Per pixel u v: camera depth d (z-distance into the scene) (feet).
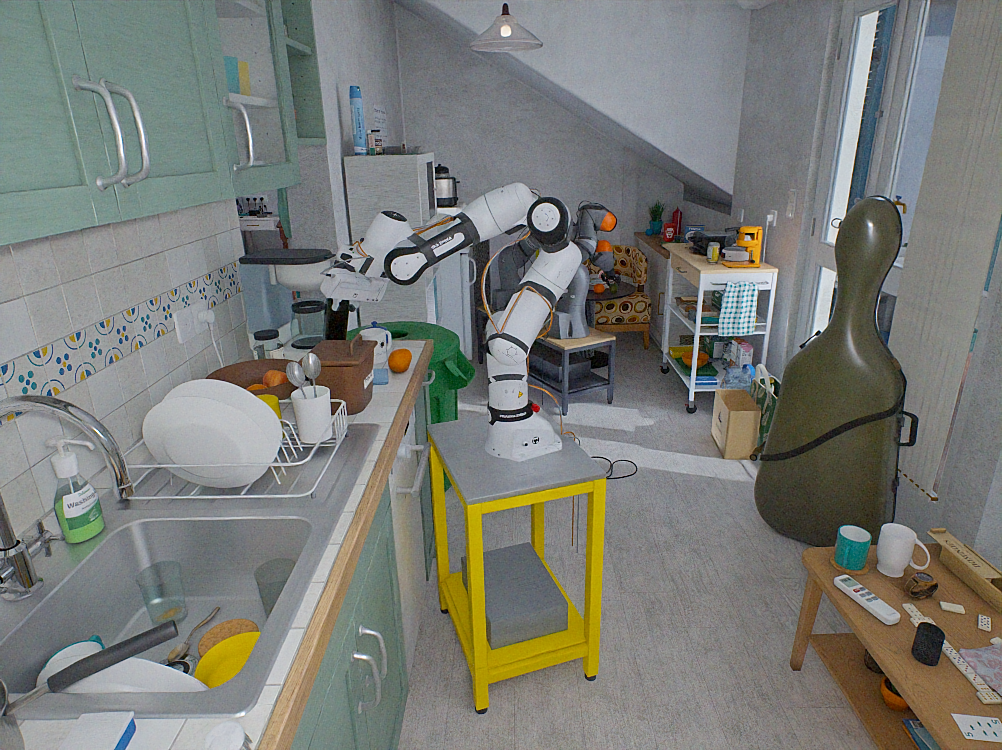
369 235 5.471
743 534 8.508
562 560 8.065
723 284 11.203
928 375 7.588
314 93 6.245
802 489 7.892
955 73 7.054
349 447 4.722
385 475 4.452
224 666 3.358
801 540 8.207
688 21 12.805
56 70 2.625
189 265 5.693
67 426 4.106
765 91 12.085
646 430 11.590
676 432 11.485
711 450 10.800
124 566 3.777
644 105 13.358
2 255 3.604
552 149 17.576
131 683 2.628
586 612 6.024
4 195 2.321
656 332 15.904
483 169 17.779
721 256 12.103
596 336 12.370
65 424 4.088
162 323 5.237
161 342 5.220
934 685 4.466
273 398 4.662
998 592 5.119
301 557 3.440
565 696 6.096
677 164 14.339
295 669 2.716
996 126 6.484
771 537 8.431
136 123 2.940
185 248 5.628
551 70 13.143
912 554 5.478
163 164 3.435
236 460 3.894
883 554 5.533
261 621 3.778
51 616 3.195
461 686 6.234
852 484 7.475
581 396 13.185
